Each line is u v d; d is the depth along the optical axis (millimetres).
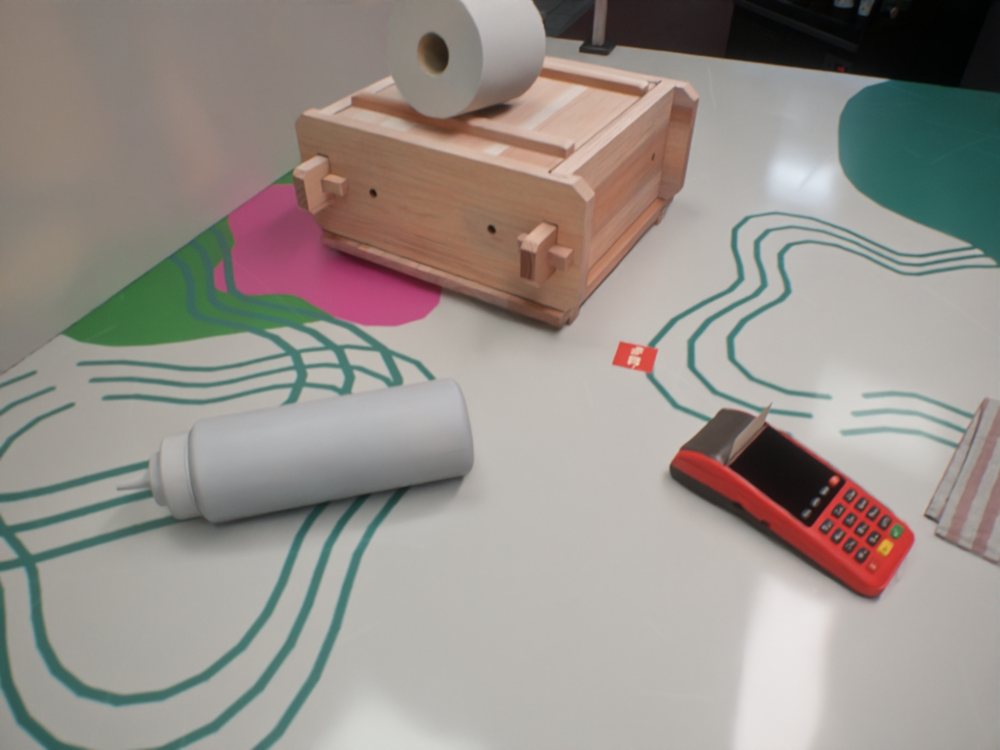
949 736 466
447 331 785
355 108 812
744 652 509
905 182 1040
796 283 850
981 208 982
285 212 983
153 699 486
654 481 626
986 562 563
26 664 505
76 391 716
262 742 465
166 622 529
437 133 760
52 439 667
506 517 598
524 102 823
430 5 694
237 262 890
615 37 3871
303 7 1012
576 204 680
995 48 2653
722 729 470
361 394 595
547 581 553
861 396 705
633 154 816
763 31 2877
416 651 511
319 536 585
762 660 505
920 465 638
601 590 547
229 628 525
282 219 969
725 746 462
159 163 851
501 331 785
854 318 799
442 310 814
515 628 524
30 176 710
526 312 777
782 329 785
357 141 781
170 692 490
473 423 680
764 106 1254
